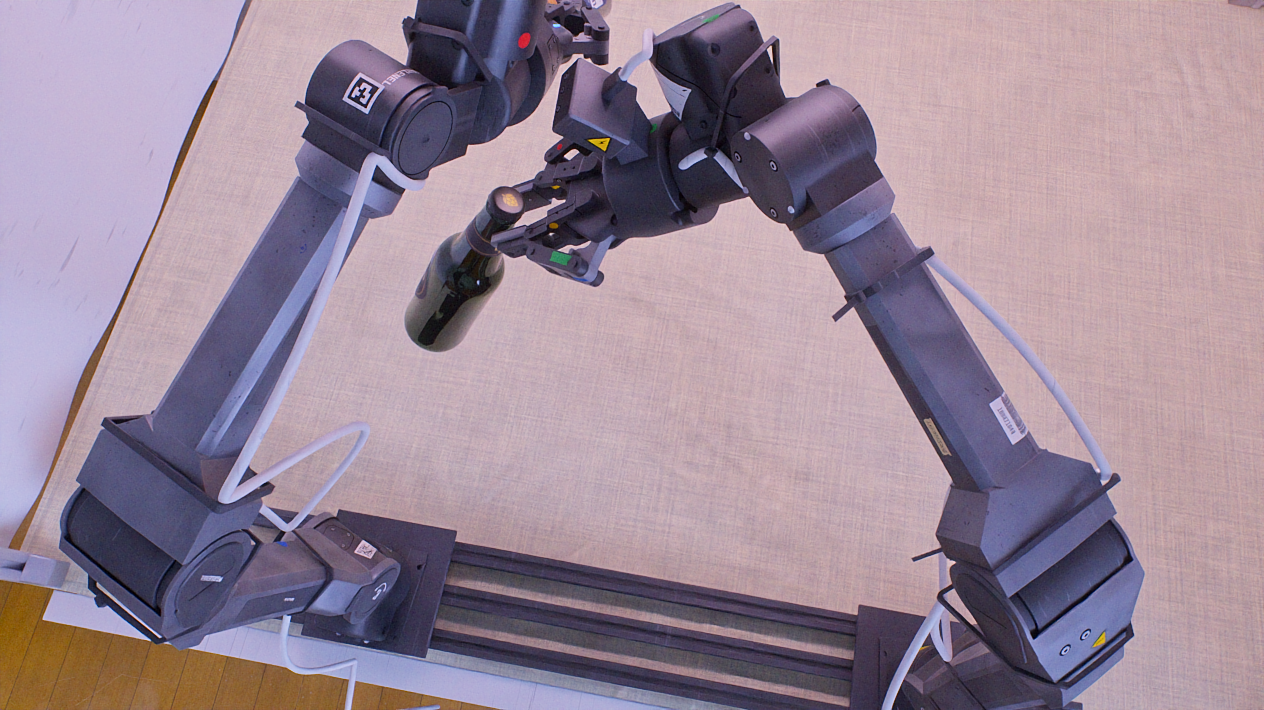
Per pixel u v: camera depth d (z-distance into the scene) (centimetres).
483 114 51.6
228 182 107.8
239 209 106.4
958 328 46.2
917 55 114.6
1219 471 95.0
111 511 47.2
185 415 45.6
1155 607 89.9
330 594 69.6
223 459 47.0
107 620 89.8
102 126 94.6
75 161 91.2
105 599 51.1
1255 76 113.4
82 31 90.2
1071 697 51.4
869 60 114.3
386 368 99.2
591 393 98.1
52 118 87.2
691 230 105.4
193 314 101.5
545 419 97.0
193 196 107.1
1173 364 99.4
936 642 61.5
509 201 63.4
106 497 46.7
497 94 50.8
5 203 83.4
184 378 45.9
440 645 86.7
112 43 94.8
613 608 89.9
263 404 47.6
